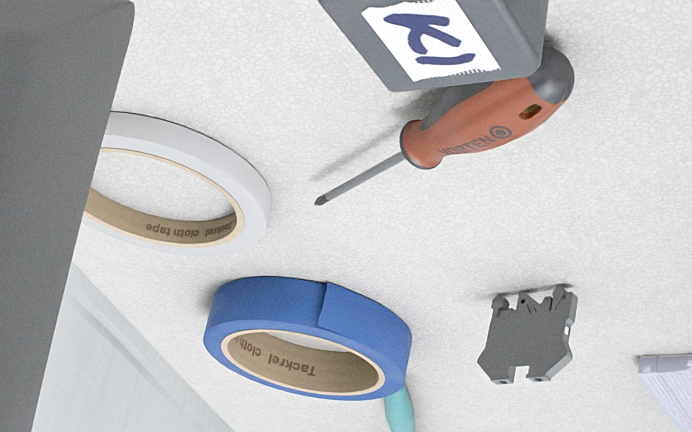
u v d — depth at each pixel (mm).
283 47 416
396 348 594
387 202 499
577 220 480
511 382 528
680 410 613
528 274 531
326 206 513
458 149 405
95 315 841
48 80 70
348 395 646
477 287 553
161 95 460
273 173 497
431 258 536
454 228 507
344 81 427
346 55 413
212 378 743
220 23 410
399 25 267
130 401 895
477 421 716
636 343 573
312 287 580
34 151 73
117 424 877
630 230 478
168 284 624
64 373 803
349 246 542
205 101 457
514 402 676
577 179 453
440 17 261
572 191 461
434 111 406
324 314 571
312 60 419
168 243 549
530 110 380
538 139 434
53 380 790
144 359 914
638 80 390
